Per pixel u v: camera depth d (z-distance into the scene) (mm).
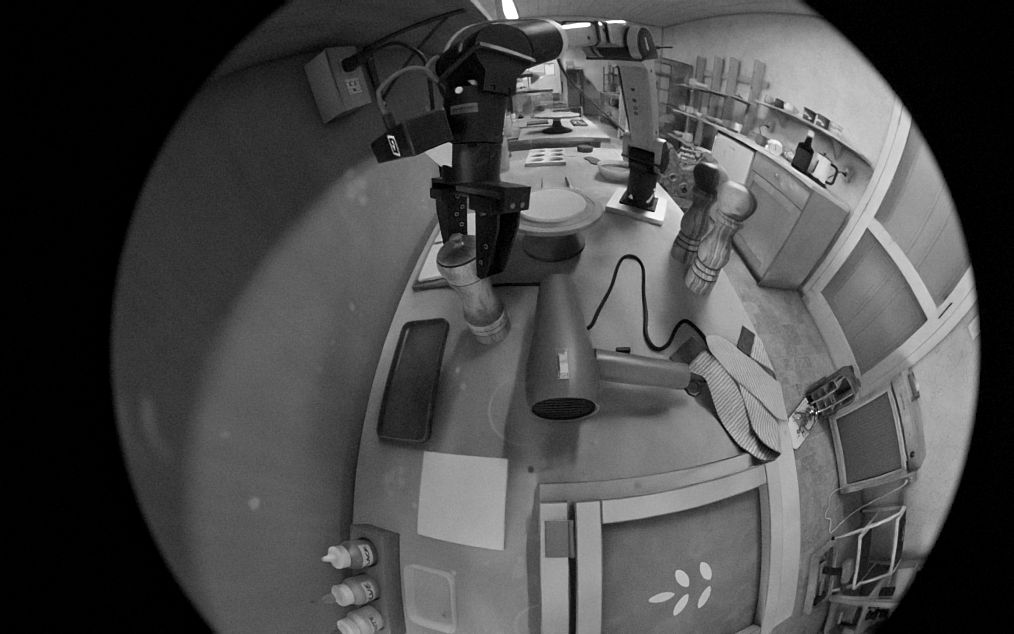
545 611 154
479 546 210
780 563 124
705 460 244
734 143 1101
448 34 192
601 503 205
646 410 285
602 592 157
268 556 76
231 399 97
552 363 236
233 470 80
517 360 333
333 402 247
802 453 777
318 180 181
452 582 191
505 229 210
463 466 258
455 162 163
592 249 441
